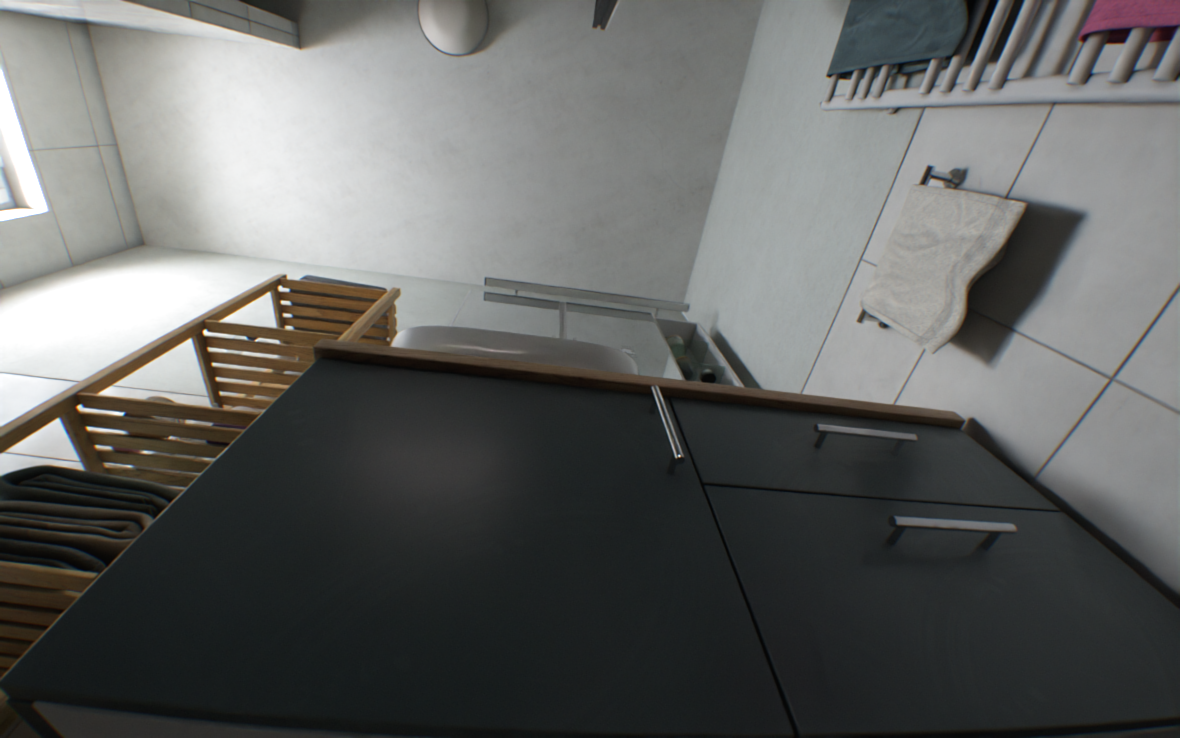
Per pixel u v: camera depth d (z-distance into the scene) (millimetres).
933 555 474
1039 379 659
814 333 1270
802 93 1463
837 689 334
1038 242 679
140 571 335
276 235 2257
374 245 2297
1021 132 719
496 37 1880
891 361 964
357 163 2106
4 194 1672
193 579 337
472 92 1978
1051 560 490
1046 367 651
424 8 1787
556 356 771
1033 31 705
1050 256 659
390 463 483
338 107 1990
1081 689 353
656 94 2000
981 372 756
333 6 1807
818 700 325
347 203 2193
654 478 525
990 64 784
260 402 1140
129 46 1838
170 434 783
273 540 379
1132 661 381
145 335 1489
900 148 1007
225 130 2016
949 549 486
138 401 748
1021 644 387
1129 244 557
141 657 284
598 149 2106
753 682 332
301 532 391
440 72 1937
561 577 391
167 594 324
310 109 1989
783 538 468
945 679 350
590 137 2080
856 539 481
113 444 791
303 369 1097
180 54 1863
